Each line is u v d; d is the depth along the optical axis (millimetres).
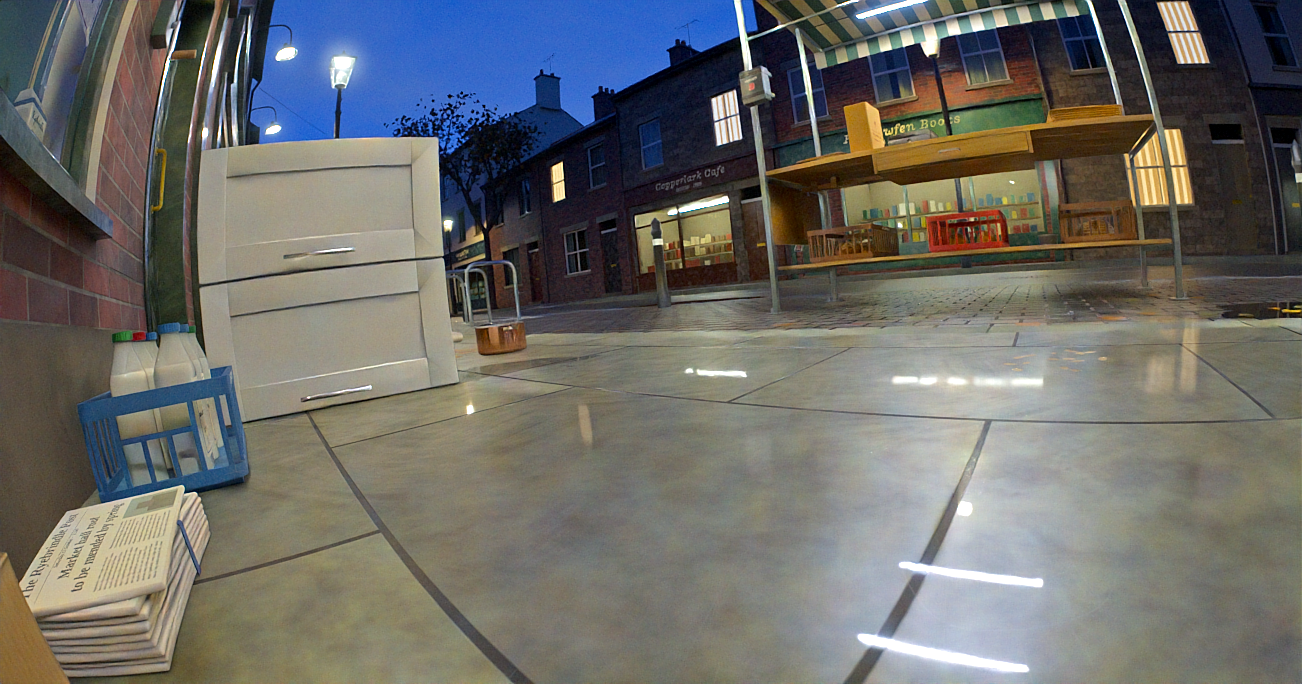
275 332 998
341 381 1124
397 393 1237
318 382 1078
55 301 291
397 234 1233
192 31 1270
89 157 409
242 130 4137
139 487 355
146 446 377
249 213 931
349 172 1127
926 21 2964
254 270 948
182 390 440
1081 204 1746
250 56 5003
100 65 353
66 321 333
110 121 460
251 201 932
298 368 1043
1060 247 1799
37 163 165
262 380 969
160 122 1225
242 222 918
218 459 571
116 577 135
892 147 2247
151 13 522
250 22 2454
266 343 980
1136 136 1627
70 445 295
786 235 2994
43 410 224
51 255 271
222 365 882
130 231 711
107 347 531
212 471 467
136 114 632
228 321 897
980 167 2166
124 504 244
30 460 162
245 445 652
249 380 942
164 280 1383
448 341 1345
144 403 382
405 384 1253
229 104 2816
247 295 936
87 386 403
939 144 2079
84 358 403
